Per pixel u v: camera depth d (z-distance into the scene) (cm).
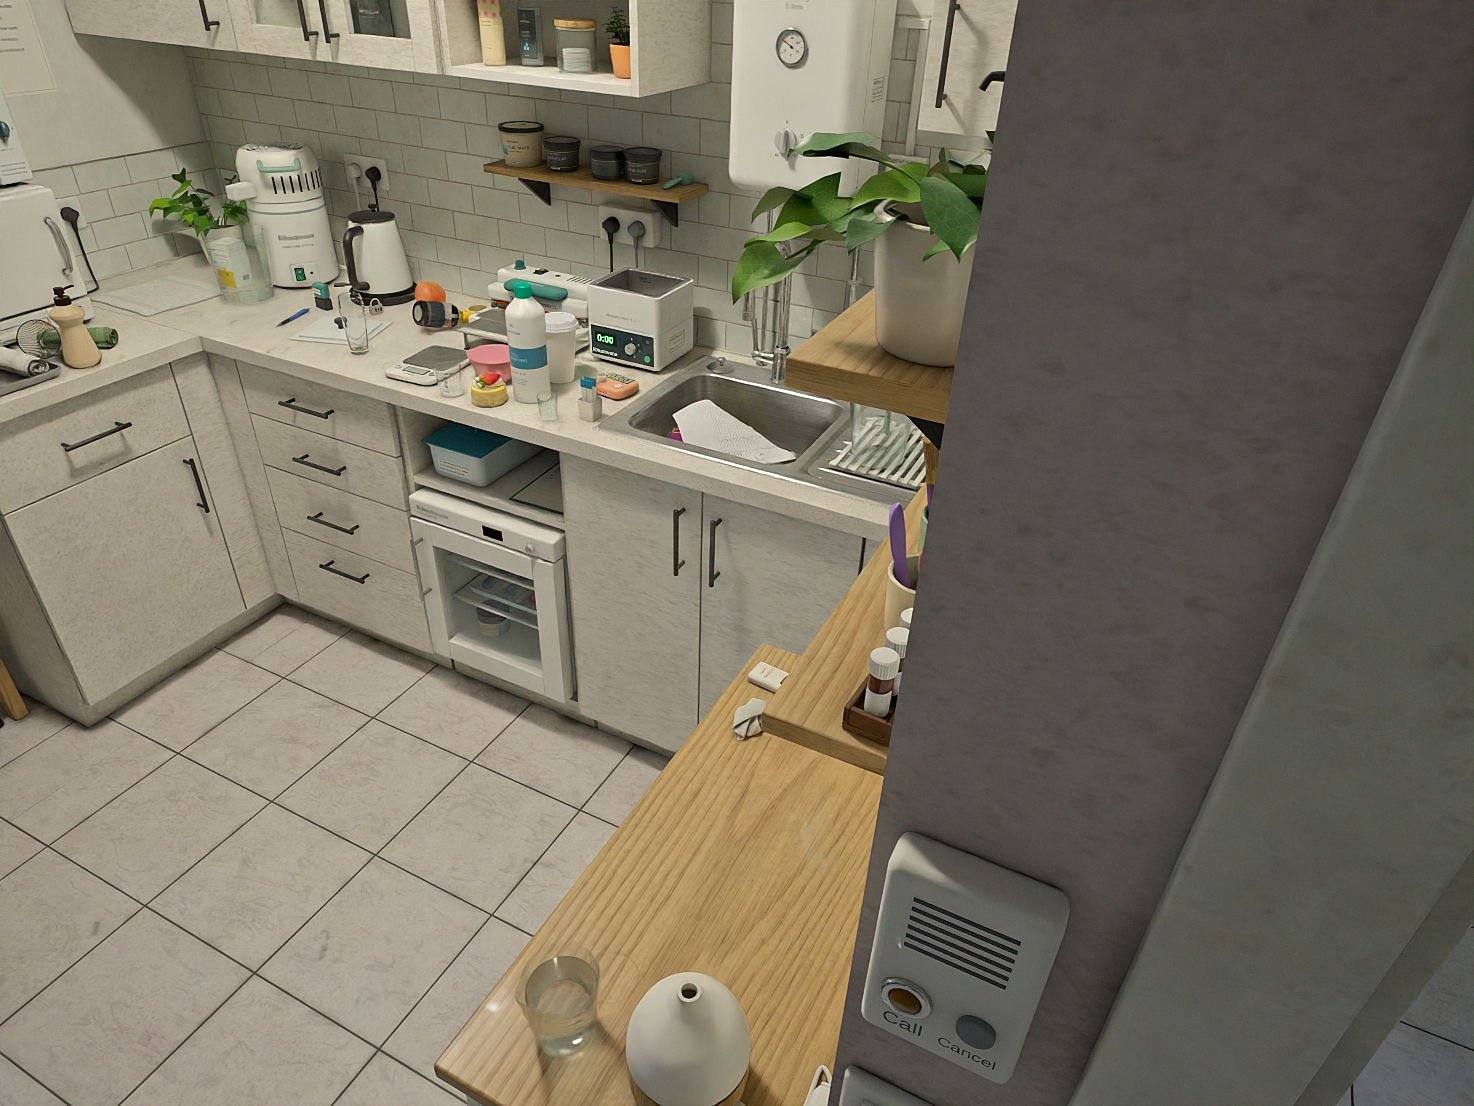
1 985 185.7
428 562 234.7
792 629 193.4
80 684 232.7
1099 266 26.4
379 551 245.7
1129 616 31.1
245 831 218.7
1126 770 34.0
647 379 219.3
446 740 245.1
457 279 264.2
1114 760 34.1
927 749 37.9
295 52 212.5
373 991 187.2
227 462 252.5
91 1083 170.8
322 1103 169.2
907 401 58.9
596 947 102.5
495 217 248.0
